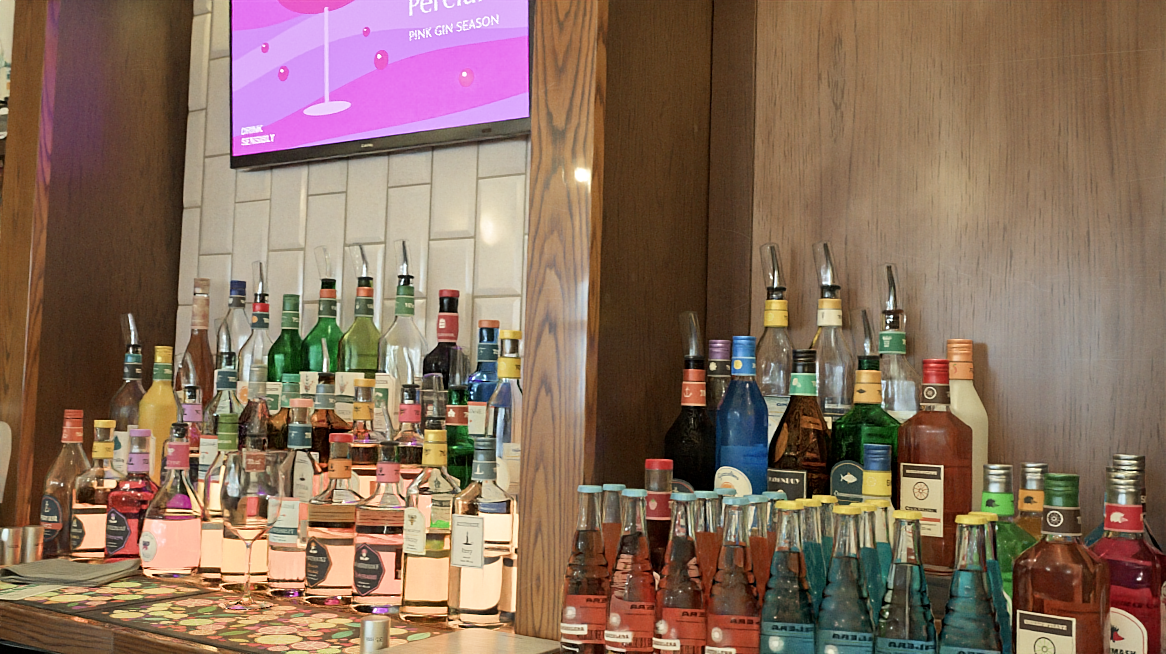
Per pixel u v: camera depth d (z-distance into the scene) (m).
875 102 1.587
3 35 2.249
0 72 2.469
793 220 1.641
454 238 1.985
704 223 1.710
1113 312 1.404
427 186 2.025
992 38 1.506
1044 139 1.462
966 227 1.508
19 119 2.161
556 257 1.468
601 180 1.466
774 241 1.655
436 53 1.958
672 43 1.633
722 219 1.701
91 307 2.212
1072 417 1.421
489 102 1.896
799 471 1.436
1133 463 1.198
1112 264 1.408
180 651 1.402
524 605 1.458
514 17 1.868
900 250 1.553
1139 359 1.385
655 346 1.584
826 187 1.617
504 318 1.909
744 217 1.681
